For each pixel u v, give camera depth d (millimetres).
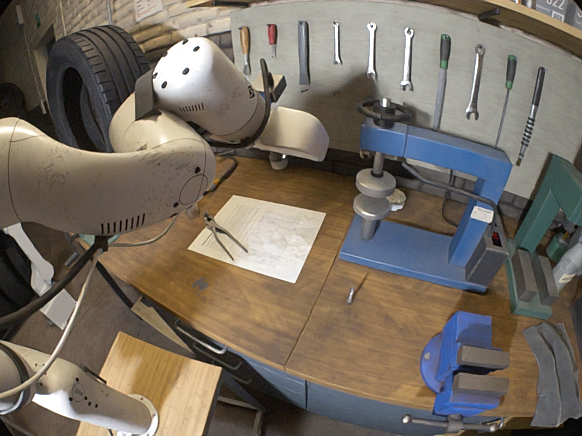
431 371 381
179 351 1287
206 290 587
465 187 768
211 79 192
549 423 206
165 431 379
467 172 415
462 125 637
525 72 427
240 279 611
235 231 739
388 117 407
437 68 570
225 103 227
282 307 549
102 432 335
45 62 1463
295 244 691
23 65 1532
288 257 658
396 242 636
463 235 499
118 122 196
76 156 117
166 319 773
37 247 1960
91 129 879
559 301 427
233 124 262
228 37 770
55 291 110
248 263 647
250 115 270
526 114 498
